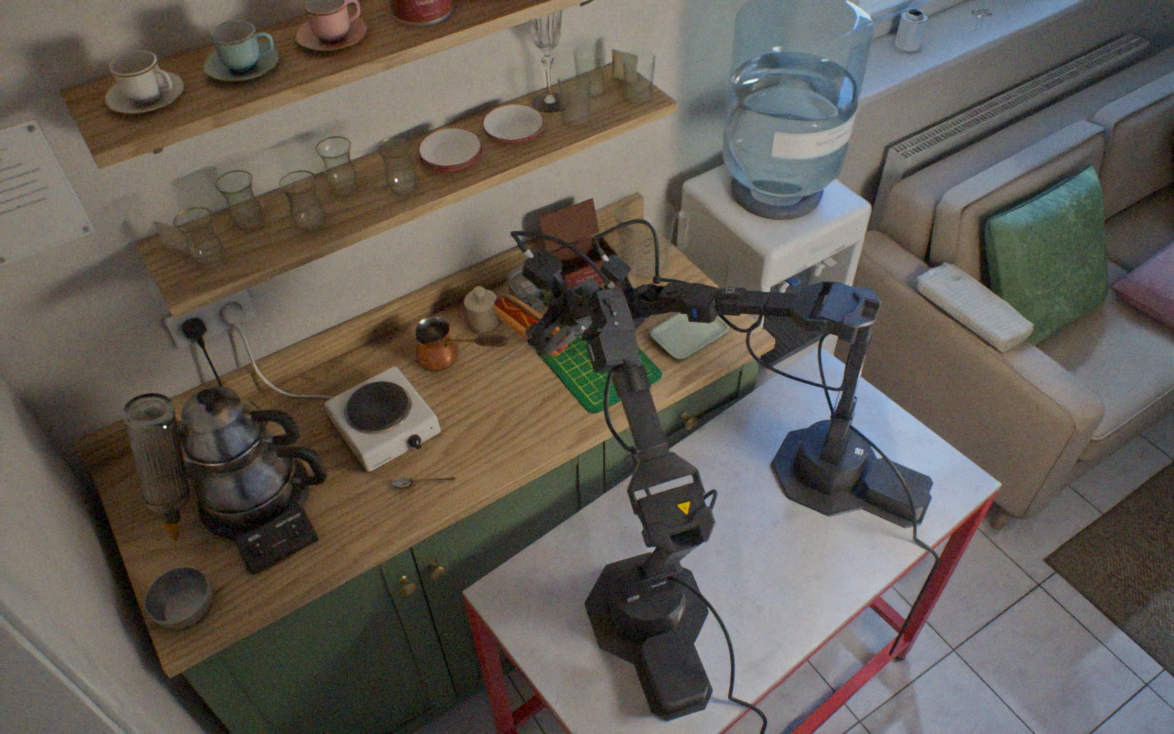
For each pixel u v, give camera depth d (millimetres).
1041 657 2403
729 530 1773
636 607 1584
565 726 1543
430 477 1742
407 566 1754
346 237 1557
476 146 1677
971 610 2491
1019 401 2282
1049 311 2424
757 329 1974
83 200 1466
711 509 1298
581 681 1585
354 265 1854
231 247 1543
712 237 2153
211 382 1826
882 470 1791
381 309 1950
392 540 1655
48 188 1421
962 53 2484
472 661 2161
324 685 1871
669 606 1584
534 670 1600
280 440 1571
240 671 1677
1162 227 2821
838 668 2394
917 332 2489
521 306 1558
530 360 1929
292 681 1795
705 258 2220
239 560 1634
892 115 2588
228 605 1578
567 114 1776
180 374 1783
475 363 1926
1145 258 2750
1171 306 2509
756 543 1754
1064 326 2505
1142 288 2552
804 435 1815
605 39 1849
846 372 1727
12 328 1534
